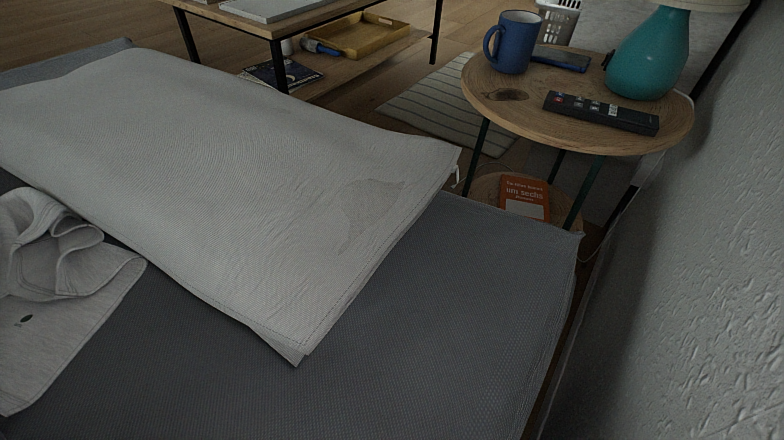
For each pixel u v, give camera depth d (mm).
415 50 2192
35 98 577
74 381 381
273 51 1154
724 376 270
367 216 450
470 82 704
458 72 1983
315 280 381
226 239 395
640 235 750
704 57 825
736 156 463
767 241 304
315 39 1719
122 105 547
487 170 1397
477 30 2472
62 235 496
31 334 408
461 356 416
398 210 476
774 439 202
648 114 602
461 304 463
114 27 2275
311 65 1610
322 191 453
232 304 363
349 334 429
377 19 1975
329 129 541
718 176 489
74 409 363
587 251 1130
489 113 633
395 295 469
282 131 510
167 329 425
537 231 544
